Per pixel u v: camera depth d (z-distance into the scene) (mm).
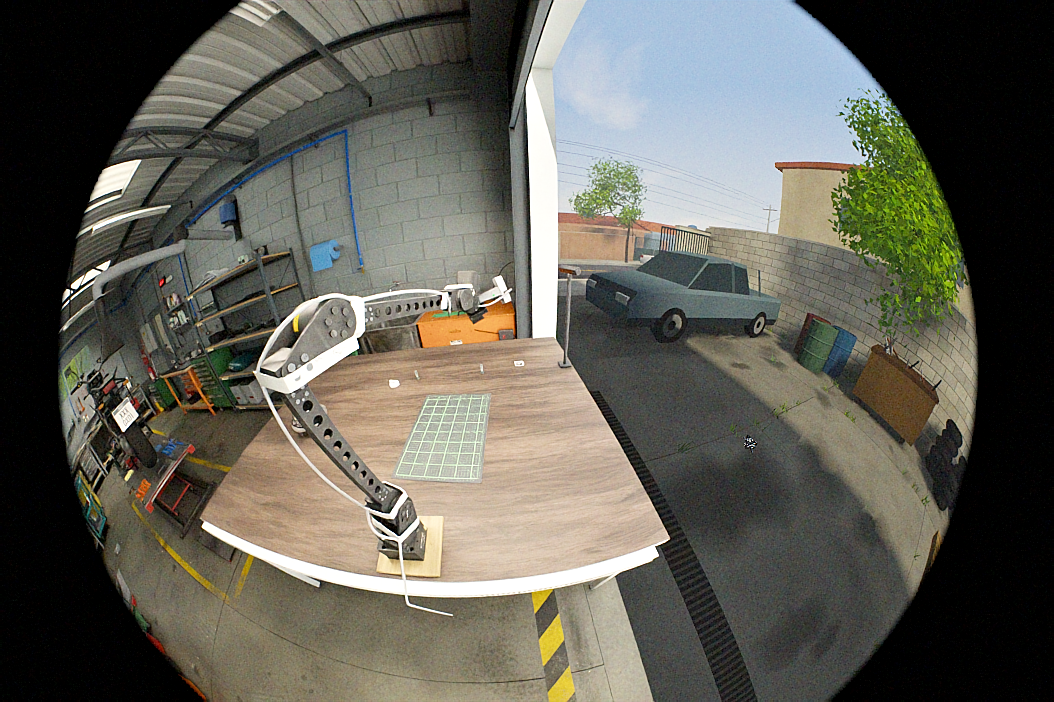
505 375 1158
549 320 1816
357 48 555
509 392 1036
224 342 1541
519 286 1726
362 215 1706
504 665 571
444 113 1337
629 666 498
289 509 481
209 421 1791
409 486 624
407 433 821
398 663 515
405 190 1668
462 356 1352
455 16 502
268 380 187
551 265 1599
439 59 967
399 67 946
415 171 1593
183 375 1468
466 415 907
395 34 551
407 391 1060
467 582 404
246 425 1854
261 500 475
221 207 1032
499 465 701
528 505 578
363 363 1332
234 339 1561
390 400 1000
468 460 716
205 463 1215
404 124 1331
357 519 507
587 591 881
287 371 186
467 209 1848
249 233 1440
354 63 714
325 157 1316
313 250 1601
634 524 496
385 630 654
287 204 1441
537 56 714
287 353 208
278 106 744
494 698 420
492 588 390
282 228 1549
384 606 768
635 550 436
